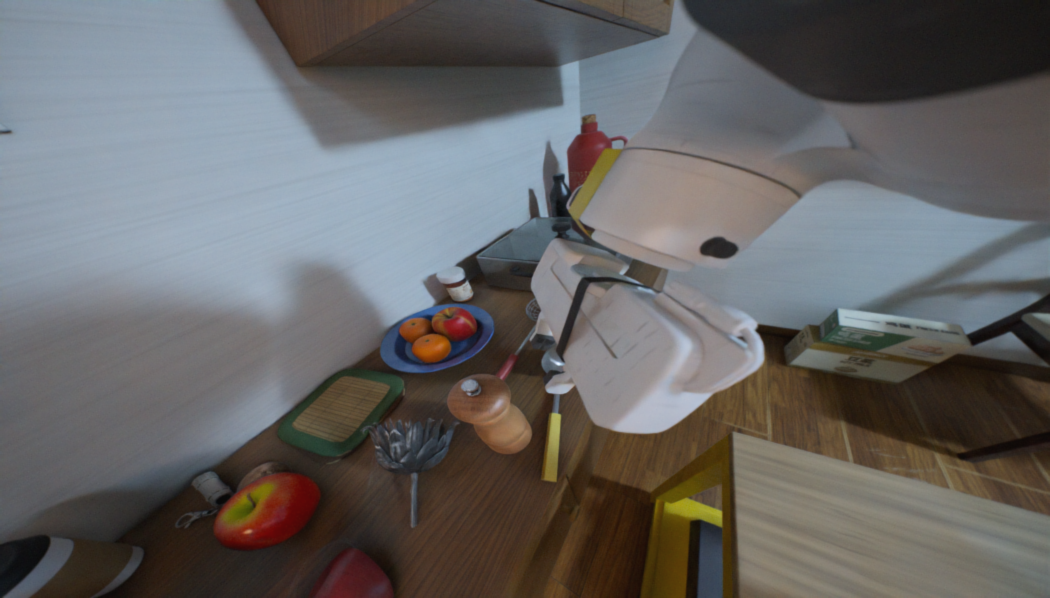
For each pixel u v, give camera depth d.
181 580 0.275
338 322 0.474
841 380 1.076
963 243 0.790
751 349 0.095
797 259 1.012
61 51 0.222
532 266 0.544
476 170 0.635
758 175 0.106
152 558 0.296
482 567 0.245
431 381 0.439
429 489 0.306
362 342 0.523
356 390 0.440
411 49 0.347
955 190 0.072
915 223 0.802
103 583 0.266
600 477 0.941
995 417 0.891
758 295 1.188
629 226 0.128
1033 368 0.944
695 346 0.108
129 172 0.263
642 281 0.570
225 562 0.282
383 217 0.485
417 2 0.229
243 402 0.394
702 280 1.251
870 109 0.052
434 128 0.515
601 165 0.154
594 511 0.866
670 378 0.108
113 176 0.257
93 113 0.240
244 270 0.353
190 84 0.277
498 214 0.750
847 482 0.308
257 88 0.316
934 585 0.241
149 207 0.279
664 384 0.110
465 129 0.575
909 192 0.093
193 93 0.280
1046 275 0.766
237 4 0.287
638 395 0.115
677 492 0.620
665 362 0.108
